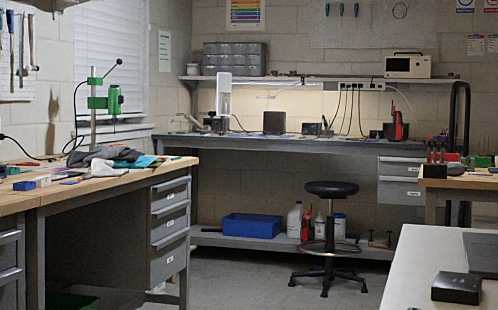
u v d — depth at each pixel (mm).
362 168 4926
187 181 3254
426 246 1265
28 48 3107
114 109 3268
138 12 4350
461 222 3971
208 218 5270
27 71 3107
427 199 2537
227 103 4742
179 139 4483
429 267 1109
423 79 4478
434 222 2536
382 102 4854
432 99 4762
